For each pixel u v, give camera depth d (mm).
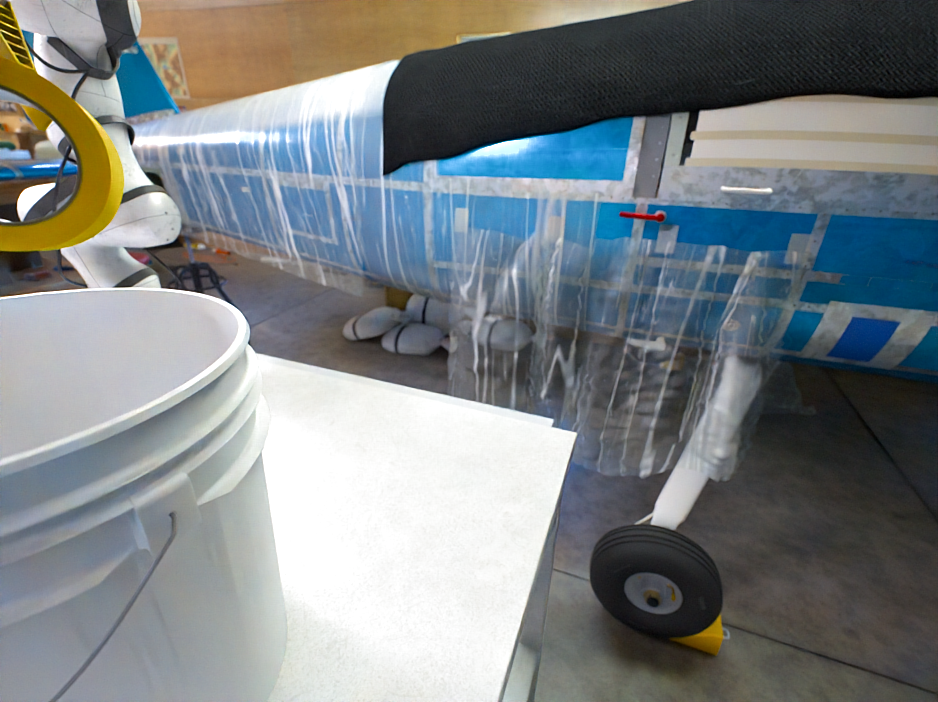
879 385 2713
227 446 335
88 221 306
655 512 1364
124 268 889
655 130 1220
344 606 537
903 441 2218
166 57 4652
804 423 2336
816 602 1443
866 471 2012
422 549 611
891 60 1058
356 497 695
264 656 432
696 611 1216
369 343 3101
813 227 1162
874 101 1067
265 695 445
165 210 844
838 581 1513
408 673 473
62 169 783
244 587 382
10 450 449
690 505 1348
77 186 301
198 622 339
